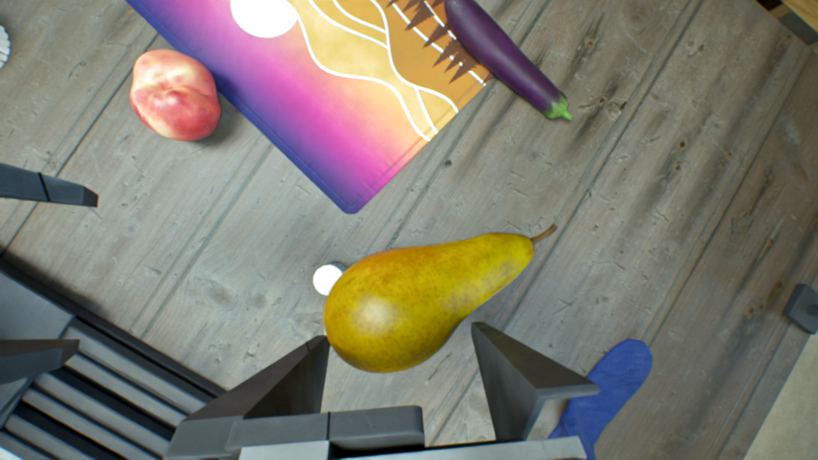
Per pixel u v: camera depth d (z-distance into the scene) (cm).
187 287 39.6
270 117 40.4
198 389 38.3
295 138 40.8
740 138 47.9
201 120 34.5
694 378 47.1
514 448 8.2
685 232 46.9
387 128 42.0
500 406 13.5
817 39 95.3
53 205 38.0
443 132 43.0
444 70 42.8
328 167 41.2
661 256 46.5
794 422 130.8
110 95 38.6
